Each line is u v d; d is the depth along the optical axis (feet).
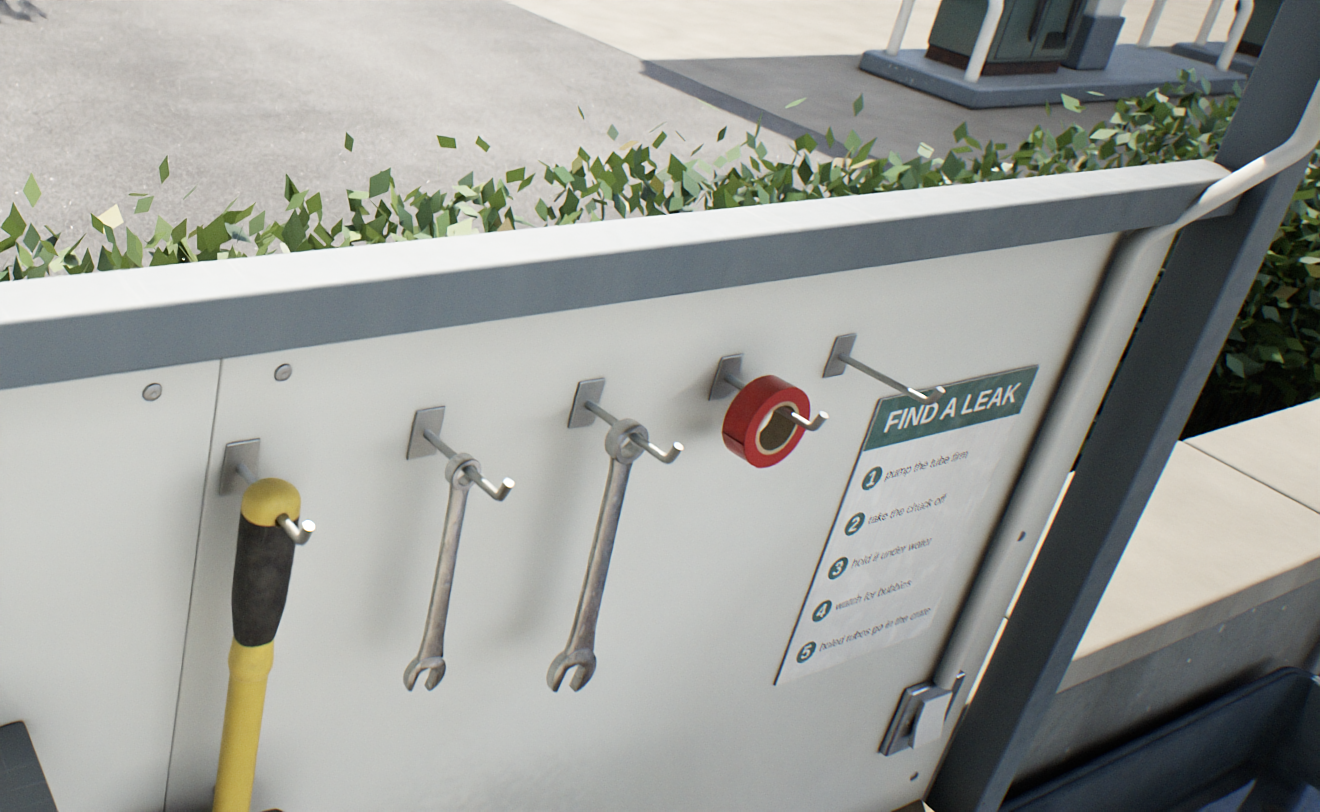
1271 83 3.352
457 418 2.489
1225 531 5.650
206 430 2.208
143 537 2.242
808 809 3.975
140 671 2.376
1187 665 5.383
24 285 1.944
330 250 2.209
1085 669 4.796
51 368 1.901
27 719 2.294
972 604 3.821
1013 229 2.964
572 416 2.639
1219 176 3.351
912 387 3.219
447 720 2.890
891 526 3.449
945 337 3.193
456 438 2.512
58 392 2.033
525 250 2.313
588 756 3.236
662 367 2.719
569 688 3.066
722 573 3.169
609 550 2.632
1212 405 10.019
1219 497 5.930
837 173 8.184
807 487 3.185
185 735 2.506
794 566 3.316
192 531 2.290
